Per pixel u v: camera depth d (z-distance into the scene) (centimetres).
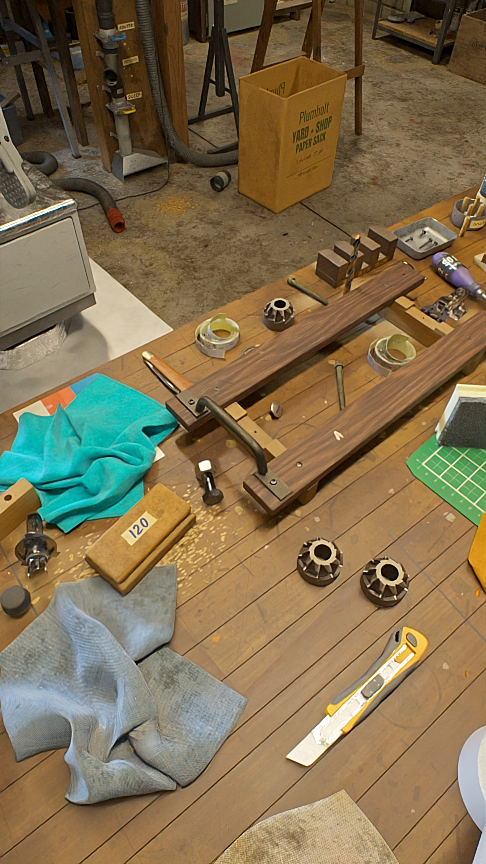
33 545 56.5
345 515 63.2
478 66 360.3
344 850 44.1
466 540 61.5
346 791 46.7
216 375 69.4
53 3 247.6
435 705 51.0
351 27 429.9
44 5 381.4
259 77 239.3
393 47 404.2
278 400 73.8
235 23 404.9
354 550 60.5
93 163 288.4
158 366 75.5
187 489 64.9
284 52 393.2
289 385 75.5
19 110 326.6
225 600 56.8
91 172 282.6
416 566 59.5
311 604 56.7
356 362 78.5
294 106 226.6
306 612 56.2
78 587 56.4
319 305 86.0
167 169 285.2
